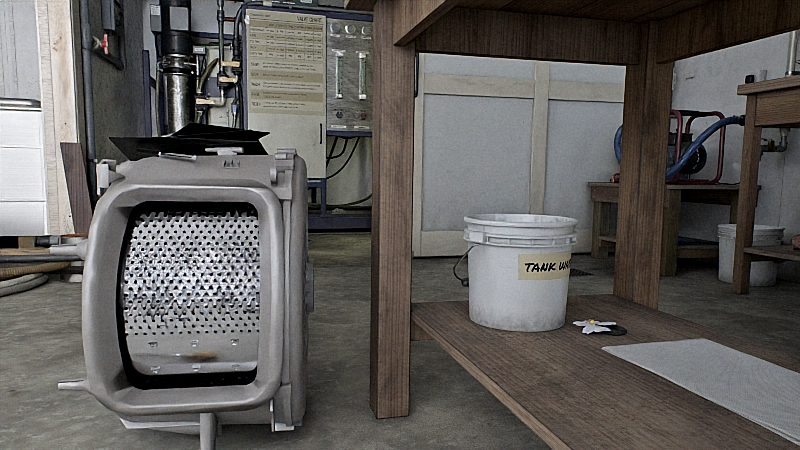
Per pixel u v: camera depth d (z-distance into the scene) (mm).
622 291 1309
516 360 856
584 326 1053
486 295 1030
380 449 1032
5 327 1784
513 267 995
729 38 1048
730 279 2683
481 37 1152
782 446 604
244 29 4131
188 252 897
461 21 1138
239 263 903
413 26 950
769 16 971
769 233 2586
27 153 2891
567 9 1151
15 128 2868
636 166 1257
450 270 2901
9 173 2881
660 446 596
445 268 2958
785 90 2231
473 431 1109
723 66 3141
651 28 1220
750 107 2374
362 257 3290
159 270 884
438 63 3194
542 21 1182
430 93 3179
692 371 816
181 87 4125
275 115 4224
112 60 3483
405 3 996
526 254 988
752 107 2365
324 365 1467
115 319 856
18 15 4541
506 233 992
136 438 1066
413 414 1181
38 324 1820
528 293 998
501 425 1137
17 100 2882
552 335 991
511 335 986
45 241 2776
